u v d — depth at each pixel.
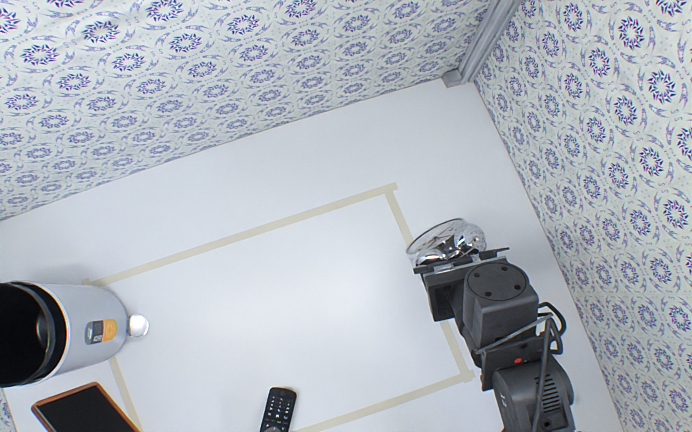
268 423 0.801
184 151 0.881
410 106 0.923
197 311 0.855
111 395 0.828
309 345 0.846
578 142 0.661
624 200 0.604
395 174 0.900
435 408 0.827
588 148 0.642
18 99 0.529
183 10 0.488
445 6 0.658
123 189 0.894
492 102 0.888
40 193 0.827
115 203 0.889
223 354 0.842
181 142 0.836
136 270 0.867
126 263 0.870
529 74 0.718
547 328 0.406
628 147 0.556
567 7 0.559
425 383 0.834
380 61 0.777
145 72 0.580
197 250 0.874
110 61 0.529
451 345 0.846
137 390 0.830
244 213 0.886
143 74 0.582
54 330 0.601
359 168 0.901
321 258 0.872
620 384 0.778
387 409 0.827
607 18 0.499
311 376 0.836
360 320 0.854
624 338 0.720
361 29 0.654
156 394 0.829
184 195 0.892
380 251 0.875
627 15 0.466
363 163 0.903
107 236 0.878
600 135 0.603
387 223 0.884
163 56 0.560
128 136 0.738
